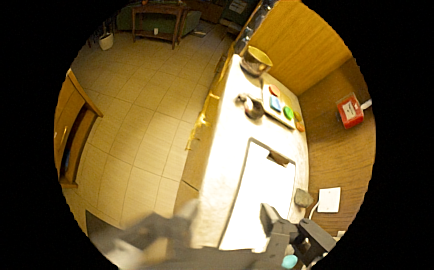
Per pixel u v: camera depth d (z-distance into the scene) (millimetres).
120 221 637
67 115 345
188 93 1327
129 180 819
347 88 212
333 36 134
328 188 242
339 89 255
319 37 188
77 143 569
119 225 614
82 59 762
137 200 788
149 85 1173
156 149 1008
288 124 343
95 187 633
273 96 348
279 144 324
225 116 280
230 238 184
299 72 387
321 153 320
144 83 1155
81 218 387
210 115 465
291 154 336
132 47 1248
